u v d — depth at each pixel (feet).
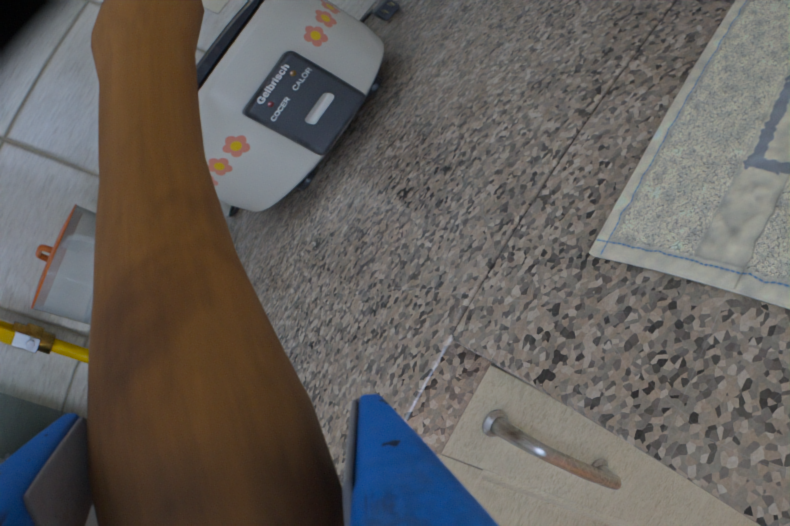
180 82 0.326
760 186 0.831
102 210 0.302
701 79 0.935
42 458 0.258
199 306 0.296
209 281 0.307
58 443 0.273
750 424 0.798
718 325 0.851
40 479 0.246
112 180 0.300
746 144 0.857
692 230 0.890
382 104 1.692
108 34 0.300
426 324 1.242
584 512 1.947
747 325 0.824
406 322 1.287
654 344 0.908
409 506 0.258
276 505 0.293
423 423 1.258
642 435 0.892
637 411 0.904
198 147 0.339
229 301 0.312
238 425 0.289
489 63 1.377
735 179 0.857
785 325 0.790
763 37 0.870
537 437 1.655
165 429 0.271
